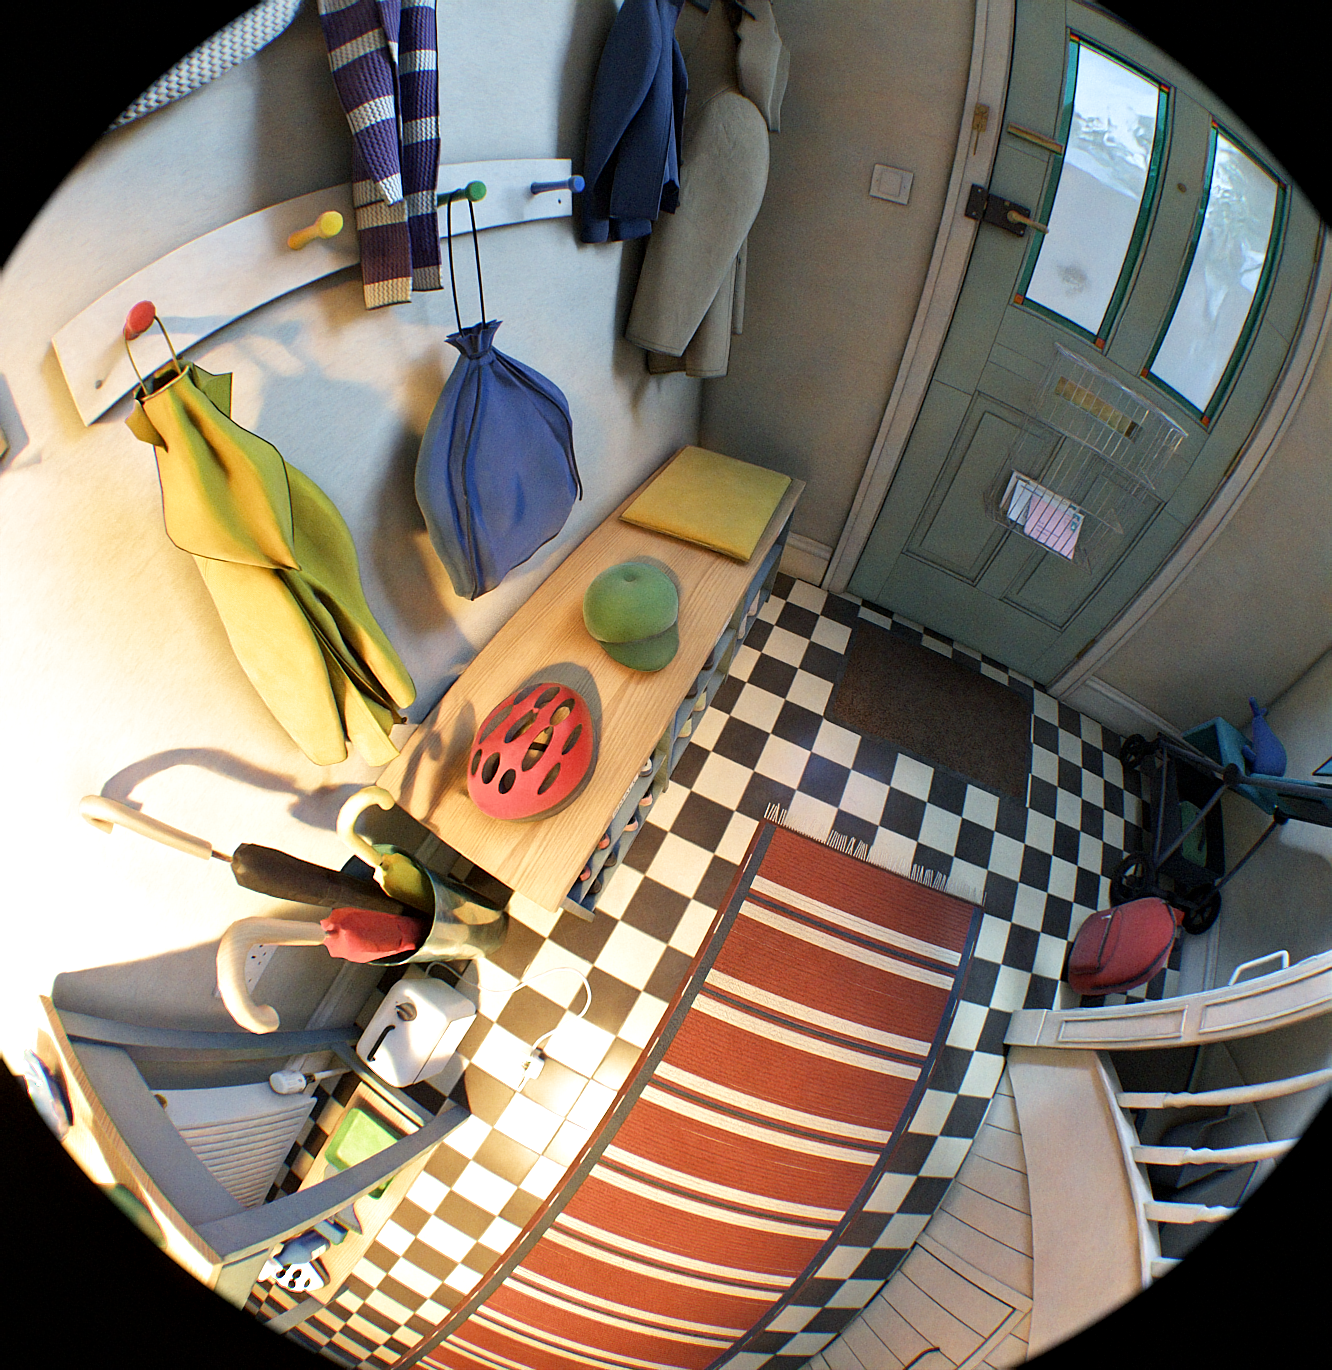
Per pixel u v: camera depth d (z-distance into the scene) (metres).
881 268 0.756
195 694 0.324
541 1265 0.387
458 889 0.698
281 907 0.502
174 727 0.302
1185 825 0.840
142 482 0.200
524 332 0.559
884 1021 0.805
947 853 1.052
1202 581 0.769
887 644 1.435
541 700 0.637
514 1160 0.582
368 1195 0.361
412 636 0.644
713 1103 0.702
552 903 0.561
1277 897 0.448
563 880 0.581
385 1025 0.582
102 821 0.197
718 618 0.857
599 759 0.687
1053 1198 0.247
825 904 0.976
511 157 0.333
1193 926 0.752
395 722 0.591
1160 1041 0.323
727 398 1.217
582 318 0.648
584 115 0.351
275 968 0.492
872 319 0.866
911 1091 0.691
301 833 0.527
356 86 0.098
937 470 1.079
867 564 1.427
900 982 0.858
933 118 0.399
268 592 0.303
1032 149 0.342
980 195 0.489
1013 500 0.973
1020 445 0.904
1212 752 0.861
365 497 0.465
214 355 0.211
